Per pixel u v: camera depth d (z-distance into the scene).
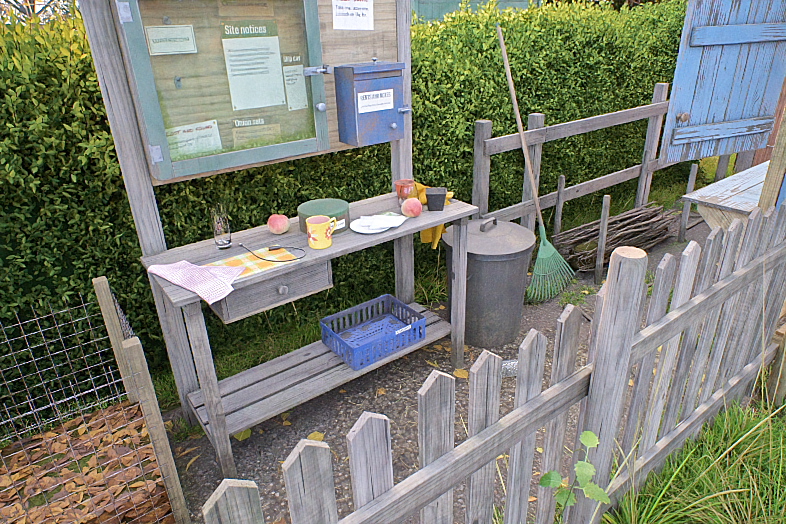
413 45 2.860
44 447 1.819
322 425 2.209
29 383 2.166
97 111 1.941
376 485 0.887
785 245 1.778
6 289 1.994
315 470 0.786
